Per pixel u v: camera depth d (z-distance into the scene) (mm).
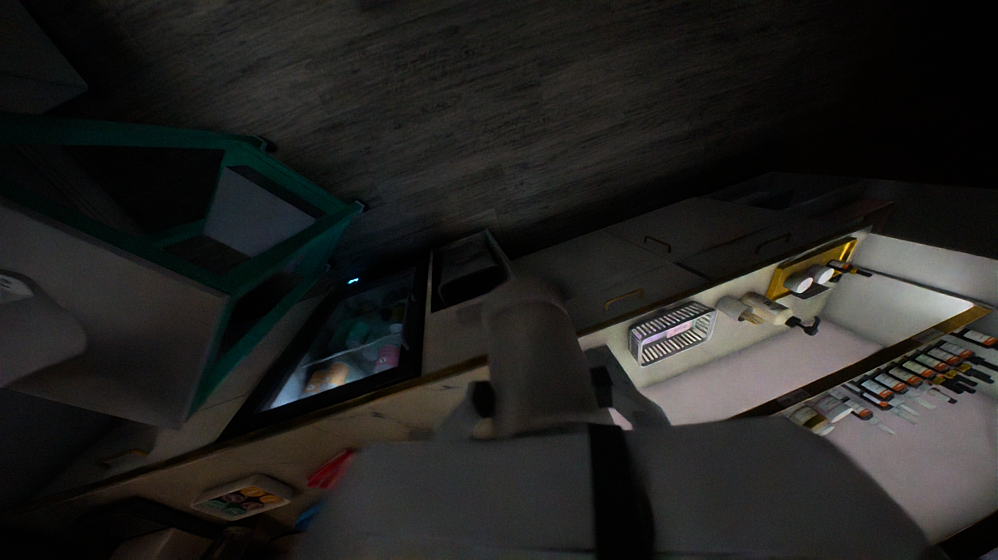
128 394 385
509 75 944
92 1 645
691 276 768
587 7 872
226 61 778
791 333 872
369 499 99
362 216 1115
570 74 974
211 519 592
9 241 252
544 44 911
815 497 60
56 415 626
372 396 481
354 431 497
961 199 732
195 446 532
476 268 910
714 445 79
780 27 995
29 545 514
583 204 1270
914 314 645
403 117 956
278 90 844
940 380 488
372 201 1091
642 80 1025
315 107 889
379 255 1220
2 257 258
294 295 858
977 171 1690
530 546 71
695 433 84
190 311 335
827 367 740
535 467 92
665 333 730
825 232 738
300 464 527
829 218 928
